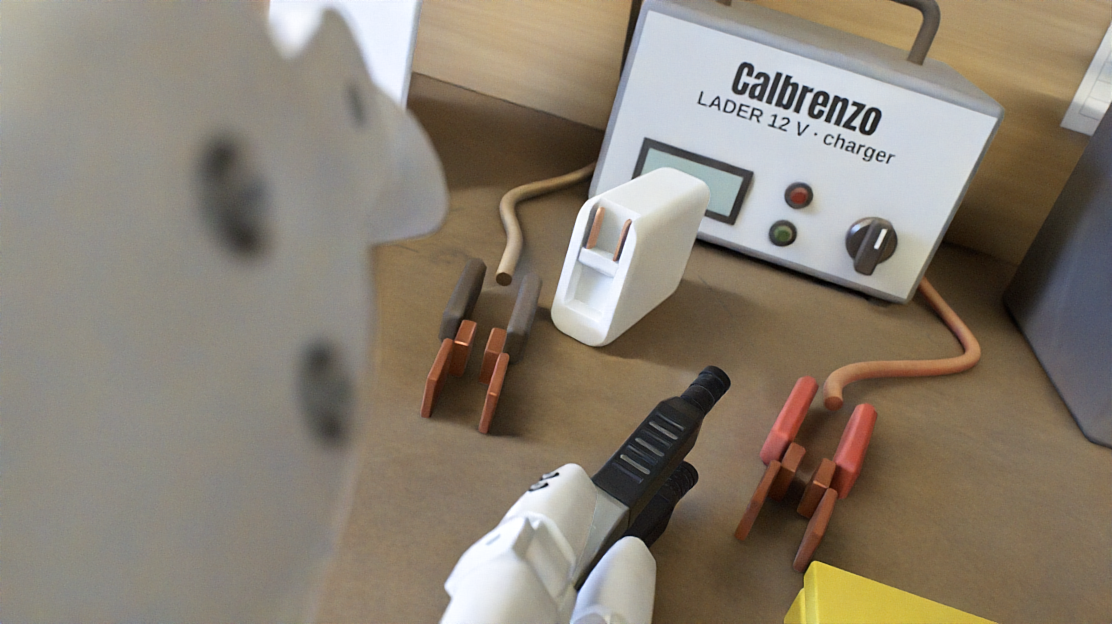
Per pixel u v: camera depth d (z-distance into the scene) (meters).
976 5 0.548
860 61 0.414
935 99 0.410
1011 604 0.271
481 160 0.521
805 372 0.379
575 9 0.611
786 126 0.433
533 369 0.324
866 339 0.429
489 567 0.106
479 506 0.250
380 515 0.237
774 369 0.374
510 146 0.560
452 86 0.657
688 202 0.362
